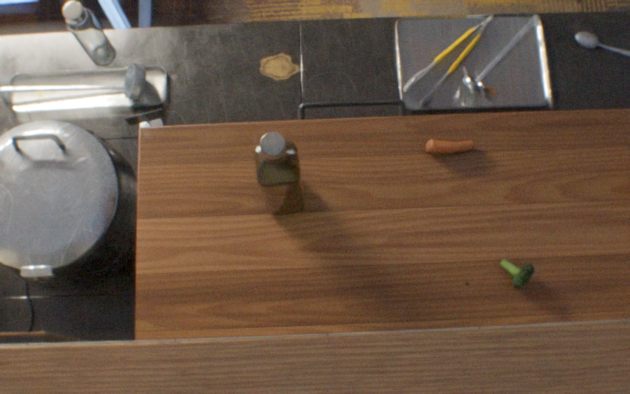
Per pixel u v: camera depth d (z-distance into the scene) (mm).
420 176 1235
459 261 1202
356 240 1211
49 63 1805
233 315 1185
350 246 1209
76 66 1802
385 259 1204
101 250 1447
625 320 999
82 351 951
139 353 950
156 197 1231
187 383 941
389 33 1814
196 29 1821
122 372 945
